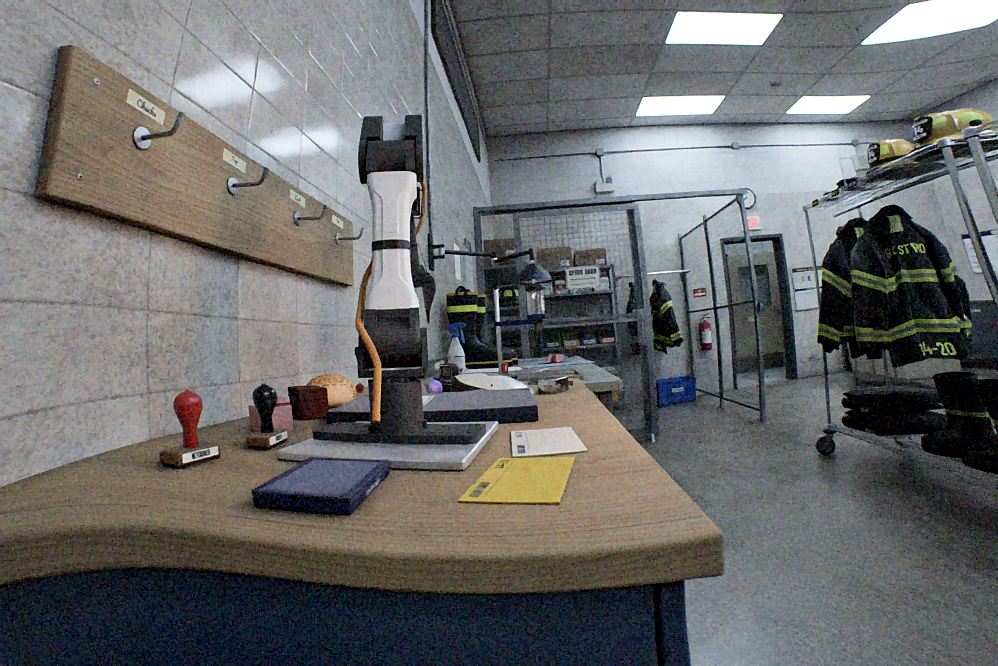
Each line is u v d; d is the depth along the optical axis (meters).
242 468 0.400
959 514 1.811
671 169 6.475
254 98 0.830
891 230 2.230
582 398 0.826
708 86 5.399
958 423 1.964
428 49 2.583
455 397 0.792
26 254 0.376
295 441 0.541
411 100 2.189
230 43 0.738
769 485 2.273
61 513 0.279
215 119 0.705
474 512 0.301
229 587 0.249
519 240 4.226
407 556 0.234
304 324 0.996
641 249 4.086
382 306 0.557
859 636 1.191
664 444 3.645
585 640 0.223
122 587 0.257
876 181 2.309
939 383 2.021
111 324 0.465
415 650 0.231
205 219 0.647
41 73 0.401
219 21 0.699
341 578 0.235
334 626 0.238
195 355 0.618
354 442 0.499
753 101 5.746
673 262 6.246
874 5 3.686
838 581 1.386
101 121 0.445
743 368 7.396
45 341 0.386
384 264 0.578
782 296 6.122
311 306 1.037
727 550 1.657
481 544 0.246
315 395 0.724
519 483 0.356
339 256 1.178
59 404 0.394
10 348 0.360
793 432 3.228
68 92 0.407
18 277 0.369
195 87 0.645
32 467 0.371
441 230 2.732
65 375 0.401
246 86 0.800
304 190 1.044
